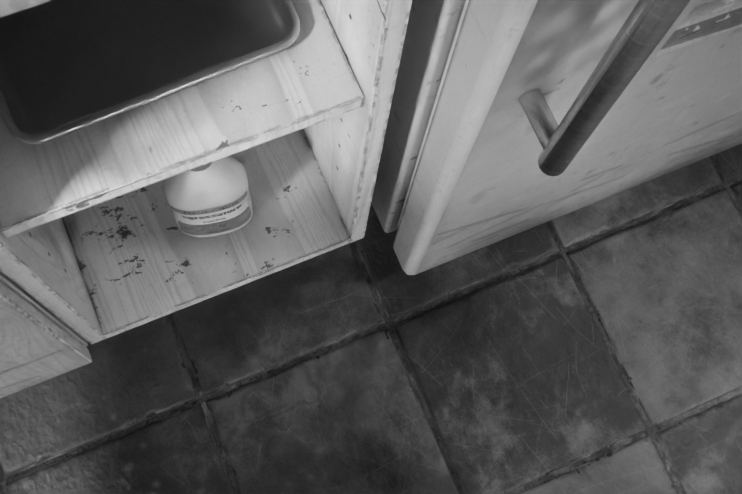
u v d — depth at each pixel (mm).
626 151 1016
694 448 1187
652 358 1216
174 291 1085
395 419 1176
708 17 707
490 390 1193
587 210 1267
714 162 1300
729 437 1194
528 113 699
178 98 756
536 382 1200
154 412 1164
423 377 1193
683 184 1285
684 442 1189
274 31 775
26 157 735
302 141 1145
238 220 1074
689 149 1145
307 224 1116
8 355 914
